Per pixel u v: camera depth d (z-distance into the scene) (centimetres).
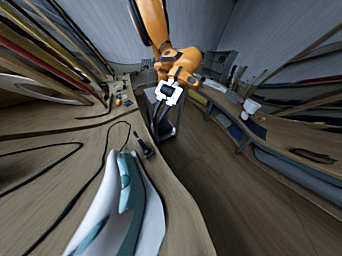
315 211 100.8
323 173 76.2
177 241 19.9
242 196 88.1
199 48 288.1
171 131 140.8
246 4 267.4
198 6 222.9
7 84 46.8
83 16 156.0
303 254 80.5
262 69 249.5
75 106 53.0
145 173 30.7
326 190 87.6
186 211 22.2
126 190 18.0
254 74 262.1
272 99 243.1
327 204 92.5
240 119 114.9
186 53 23.2
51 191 25.1
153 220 19.7
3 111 44.6
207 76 430.7
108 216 12.9
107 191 14.0
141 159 35.2
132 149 37.7
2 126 39.2
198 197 81.3
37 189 25.7
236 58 286.8
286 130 113.1
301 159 76.1
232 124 169.5
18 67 42.0
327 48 191.8
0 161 30.9
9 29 35.2
